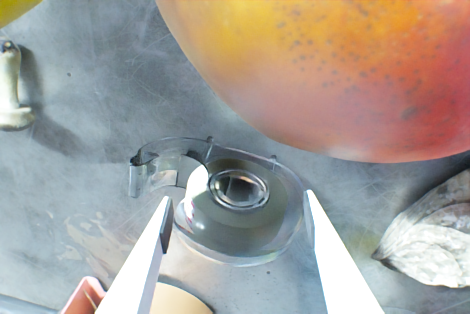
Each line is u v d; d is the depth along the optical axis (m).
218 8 0.126
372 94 0.126
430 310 0.324
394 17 0.113
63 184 0.349
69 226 0.374
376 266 0.314
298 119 0.142
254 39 0.126
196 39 0.140
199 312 0.370
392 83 0.123
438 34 0.114
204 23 0.133
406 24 0.113
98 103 0.299
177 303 0.364
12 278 0.438
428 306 0.322
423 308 0.324
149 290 0.202
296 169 0.287
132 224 0.354
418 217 0.262
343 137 0.143
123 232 0.361
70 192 0.352
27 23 0.279
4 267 0.431
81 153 0.327
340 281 0.187
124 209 0.347
